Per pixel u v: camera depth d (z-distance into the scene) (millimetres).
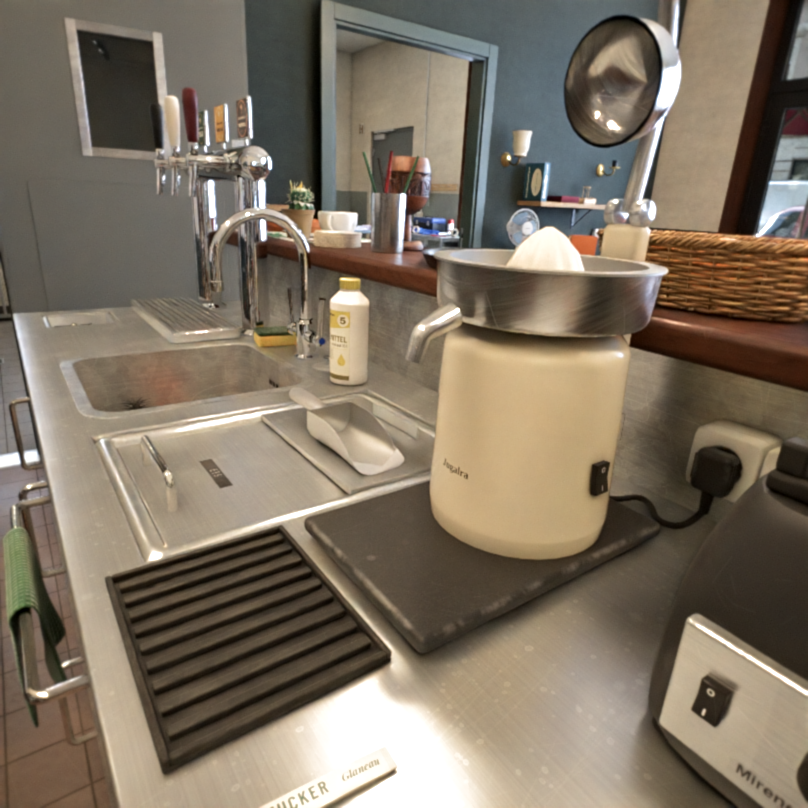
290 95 2792
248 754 338
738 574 303
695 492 637
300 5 2694
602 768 341
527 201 3795
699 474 558
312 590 473
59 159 2241
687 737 323
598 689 397
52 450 714
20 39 2074
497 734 359
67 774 1229
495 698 385
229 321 1357
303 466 732
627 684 402
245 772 328
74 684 482
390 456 729
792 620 279
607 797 324
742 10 3960
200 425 826
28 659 503
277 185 2889
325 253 1142
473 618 431
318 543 532
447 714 372
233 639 417
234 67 2415
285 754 340
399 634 438
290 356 1189
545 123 3803
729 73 4090
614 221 554
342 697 380
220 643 411
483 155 3506
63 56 2146
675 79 456
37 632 1615
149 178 2402
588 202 4018
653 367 655
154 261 2511
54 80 2156
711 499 560
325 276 1286
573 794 325
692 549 570
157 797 312
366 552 501
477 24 3277
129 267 2474
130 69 2384
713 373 599
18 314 1448
